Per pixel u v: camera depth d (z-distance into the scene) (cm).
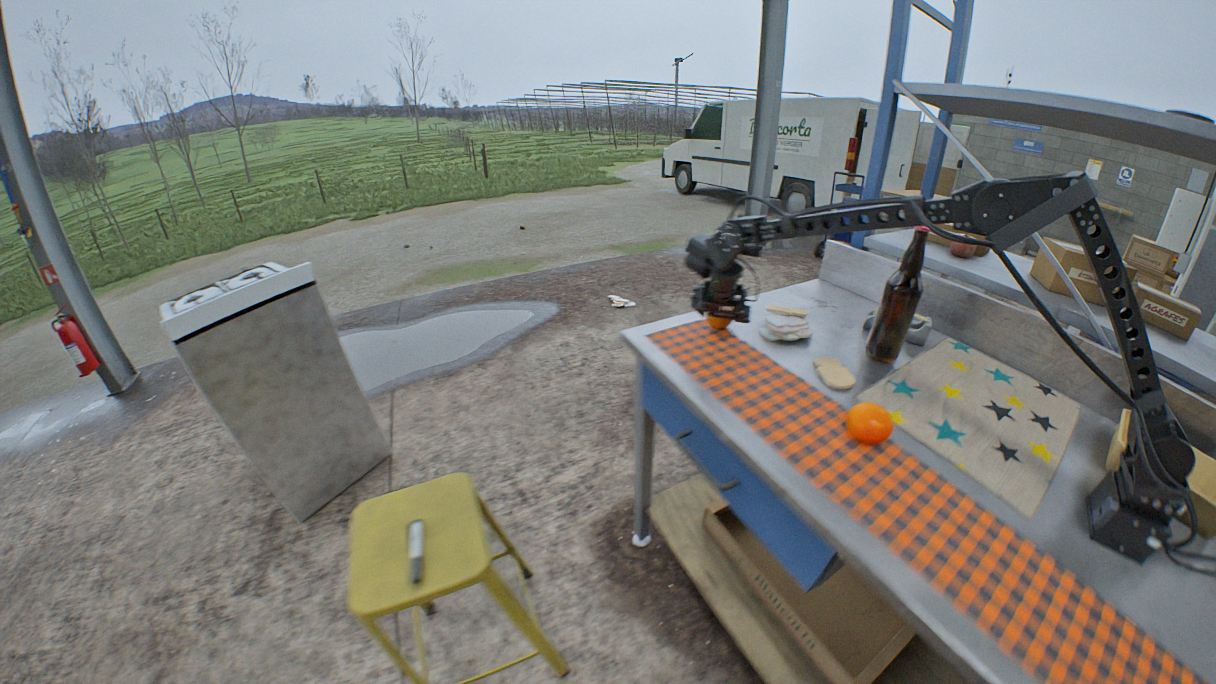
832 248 107.3
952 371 68.7
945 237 38.2
